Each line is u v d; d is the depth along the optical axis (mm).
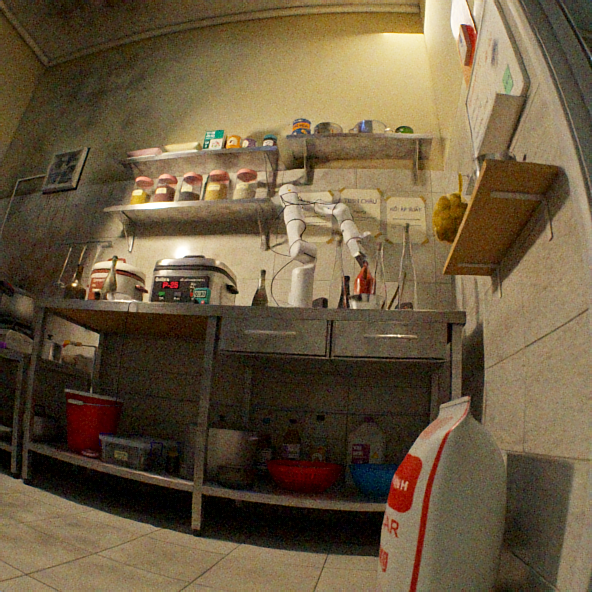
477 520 677
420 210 2225
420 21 2673
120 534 1193
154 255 2380
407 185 2281
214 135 2286
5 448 1565
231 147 2246
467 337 1661
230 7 2830
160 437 2071
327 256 2226
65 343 2207
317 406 2015
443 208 1528
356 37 2685
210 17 2928
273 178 2411
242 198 2167
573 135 640
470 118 1465
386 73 2543
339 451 1937
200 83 2746
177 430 2071
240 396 2080
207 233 2368
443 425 798
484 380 1342
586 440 579
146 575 890
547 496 696
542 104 777
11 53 2701
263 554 1239
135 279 1994
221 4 2796
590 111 630
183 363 2170
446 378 1963
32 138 2924
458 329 1437
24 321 2044
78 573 779
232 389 2096
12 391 2276
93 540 1060
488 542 669
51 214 2619
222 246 2330
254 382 2091
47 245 2544
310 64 2651
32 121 3001
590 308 593
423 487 740
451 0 1551
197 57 2847
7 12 2426
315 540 1464
